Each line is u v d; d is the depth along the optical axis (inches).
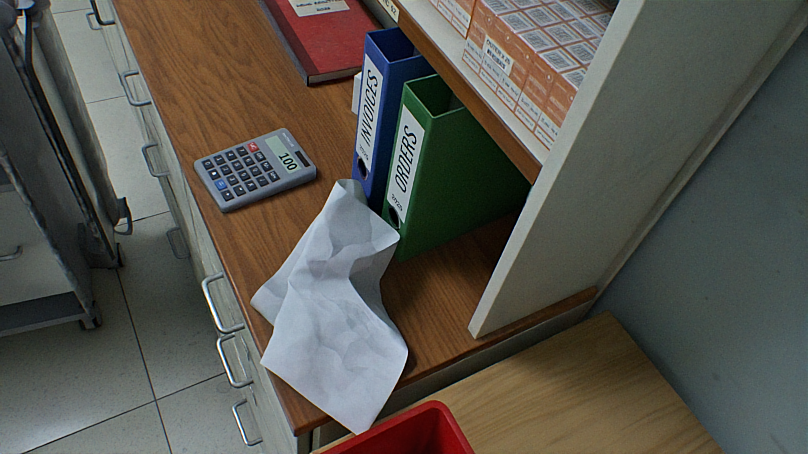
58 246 50.52
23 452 54.03
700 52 17.35
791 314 23.03
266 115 35.61
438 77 24.31
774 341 24.06
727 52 18.19
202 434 57.10
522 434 26.38
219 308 46.12
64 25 92.79
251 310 27.32
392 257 30.28
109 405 57.62
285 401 24.87
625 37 14.92
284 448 34.30
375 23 43.26
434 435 22.55
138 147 78.98
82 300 56.40
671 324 28.78
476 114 21.94
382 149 28.29
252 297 26.91
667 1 14.56
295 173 32.03
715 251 25.25
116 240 69.45
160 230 71.16
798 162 21.01
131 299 64.99
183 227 55.30
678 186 24.42
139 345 61.87
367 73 26.38
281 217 30.93
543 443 26.25
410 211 26.92
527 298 27.04
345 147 34.81
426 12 24.47
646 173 22.51
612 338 30.18
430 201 27.12
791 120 20.78
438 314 28.54
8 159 41.86
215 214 30.48
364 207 28.03
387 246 28.79
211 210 30.60
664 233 27.42
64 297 59.17
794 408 24.18
